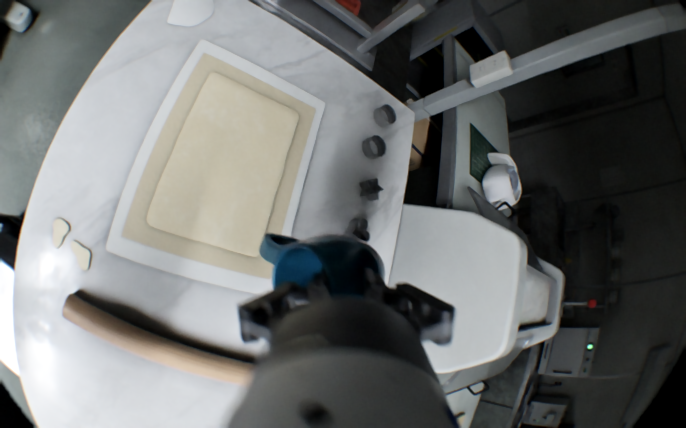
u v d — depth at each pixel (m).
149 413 0.277
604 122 2.038
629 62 1.416
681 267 0.796
